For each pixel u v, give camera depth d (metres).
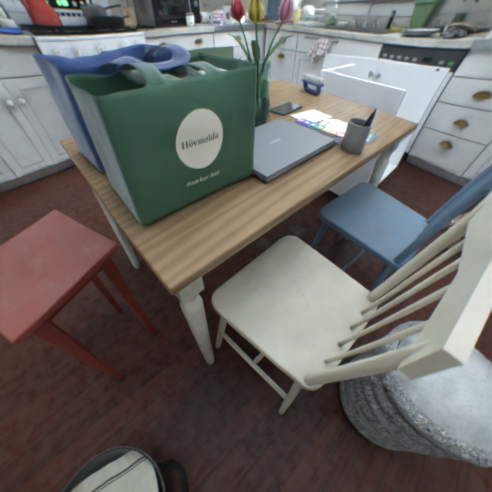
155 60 0.557
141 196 0.435
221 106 0.423
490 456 0.492
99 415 0.860
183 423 0.855
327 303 0.710
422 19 1.841
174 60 0.455
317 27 2.272
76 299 1.194
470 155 1.746
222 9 2.469
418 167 2.134
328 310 0.695
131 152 0.372
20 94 1.535
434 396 0.544
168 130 0.386
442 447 0.516
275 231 1.531
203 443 0.813
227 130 0.465
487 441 0.500
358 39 1.886
